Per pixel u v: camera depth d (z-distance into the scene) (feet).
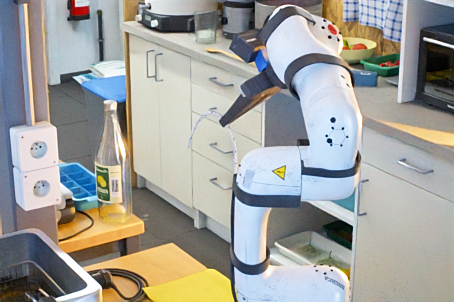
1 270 5.511
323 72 4.201
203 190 13.464
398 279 10.046
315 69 4.242
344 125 3.972
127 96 14.925
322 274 4.410
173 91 13.664
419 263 9.695
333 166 4.062
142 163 15.058
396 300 10.142
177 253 6.660
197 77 12.974
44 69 5.894
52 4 21.033
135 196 15.183
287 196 4.141
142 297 5.990
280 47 4.307
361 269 10.589
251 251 4.244
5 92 5.786
